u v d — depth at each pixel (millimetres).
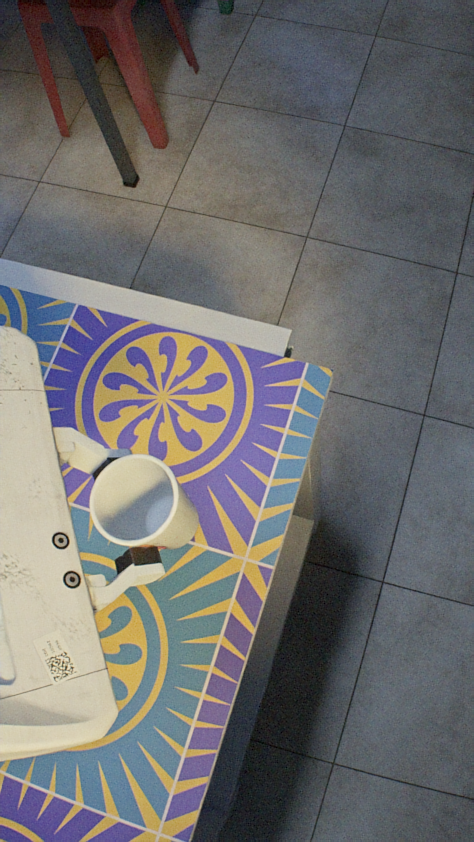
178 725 500
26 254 1678
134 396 597
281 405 590
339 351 1558
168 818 474
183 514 309
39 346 617
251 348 613
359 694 1297
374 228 1672
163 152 1778
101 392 599
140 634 525
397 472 1455
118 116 1831
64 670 238
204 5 1987
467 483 1441
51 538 265
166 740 496
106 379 603
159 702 506
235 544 549
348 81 1850
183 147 1781
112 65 1905
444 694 1291
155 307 631
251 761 1256
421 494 1436
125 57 1496
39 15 1418
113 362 609
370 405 1510
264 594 534
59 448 301
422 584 1370
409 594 1364
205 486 567
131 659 518
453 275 1620
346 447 1478
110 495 314
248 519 556
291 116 1809
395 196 1705
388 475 1453
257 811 1221
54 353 614
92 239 1686
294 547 1174
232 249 1662
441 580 1371
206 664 516
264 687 1093
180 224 1693
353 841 1196
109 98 1857
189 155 1772
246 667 1105
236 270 1640
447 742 1257
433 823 1202
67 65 1915
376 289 1611
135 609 532
